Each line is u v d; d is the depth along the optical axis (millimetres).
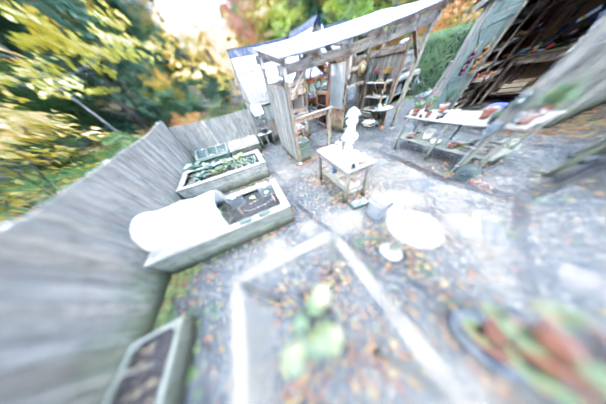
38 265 1472
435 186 2833
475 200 2482
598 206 2172
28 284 1402
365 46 3085
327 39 2919
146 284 2087
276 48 3184
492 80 4544
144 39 11596
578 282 1677
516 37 4034
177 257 2219
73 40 7537
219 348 1702
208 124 4985
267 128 5774
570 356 954
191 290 2226
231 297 2044
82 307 1561
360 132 4864
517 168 2806
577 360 932
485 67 4028
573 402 1130
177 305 2109
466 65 3626
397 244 1818
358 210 2733
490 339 1296
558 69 1960
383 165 3600
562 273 1731
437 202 2560
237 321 919
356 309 1714
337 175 3216
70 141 6966
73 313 1510
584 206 2189
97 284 1697
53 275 1507
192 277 2367
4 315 1293
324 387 1390
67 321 1472
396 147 4071
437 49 5870
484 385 1311
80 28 9154
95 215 1942
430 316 1585
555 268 1769
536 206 2264
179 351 1616
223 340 1746
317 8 13755
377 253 2118
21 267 1412
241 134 5553
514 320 1248
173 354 1557
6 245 1413
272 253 2408
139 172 2836
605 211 2122
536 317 1534
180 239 2185
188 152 5265
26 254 1454
